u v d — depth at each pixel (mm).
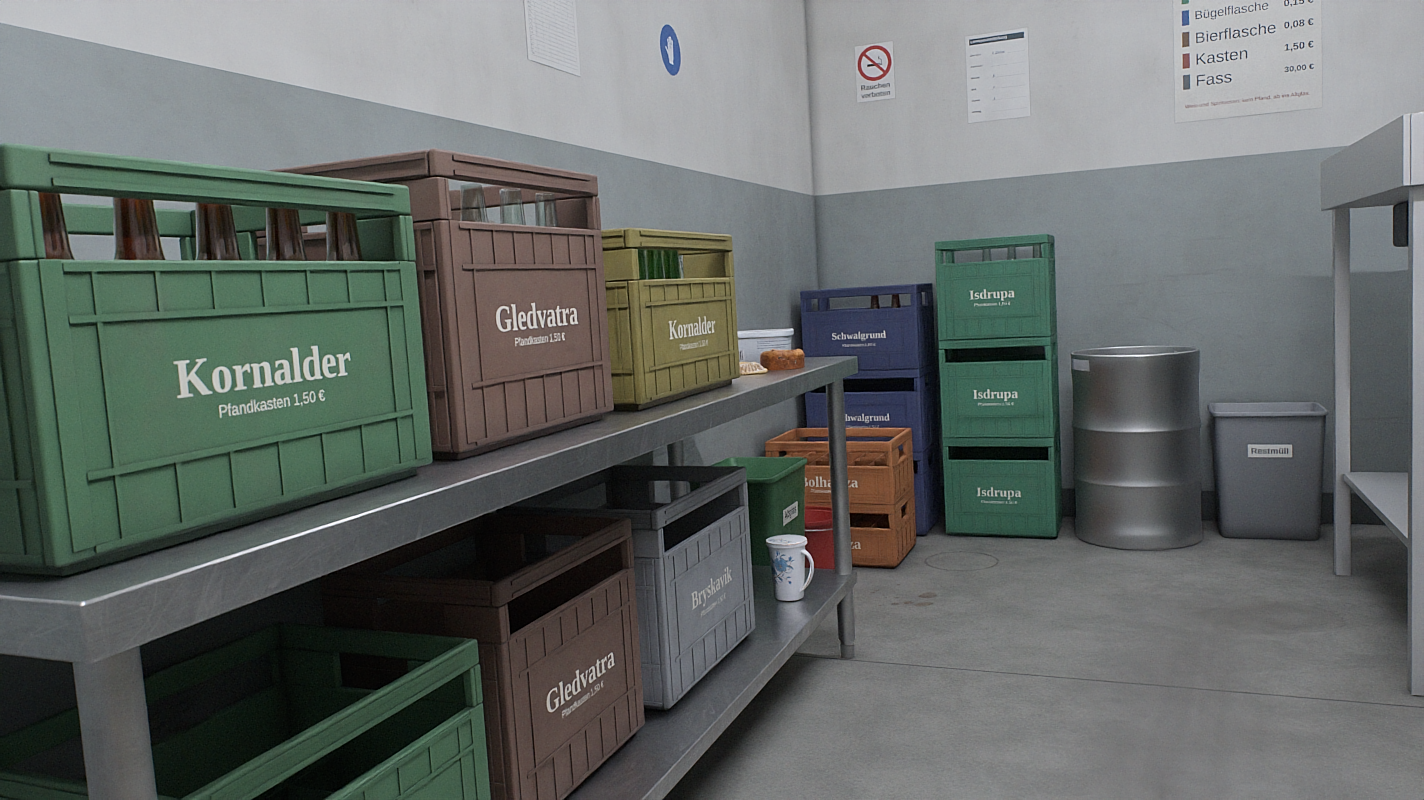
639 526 1634
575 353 1350
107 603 655
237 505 825
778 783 1824
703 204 2899
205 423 801
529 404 1246
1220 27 3326
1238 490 3224
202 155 1351
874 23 3738
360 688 1256
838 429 2358
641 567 1643
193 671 1168
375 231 1039
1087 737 1931
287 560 793
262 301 855
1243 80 3318
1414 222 1944
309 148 1526
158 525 761
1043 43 3531
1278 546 3129
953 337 3407
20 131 1132
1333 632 2391
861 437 3541
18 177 671
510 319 1212
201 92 1352
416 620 1507
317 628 1260
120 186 736
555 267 1304
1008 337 3344
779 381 1873
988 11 3587
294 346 886
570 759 1390
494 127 1966
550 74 2157
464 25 1884
